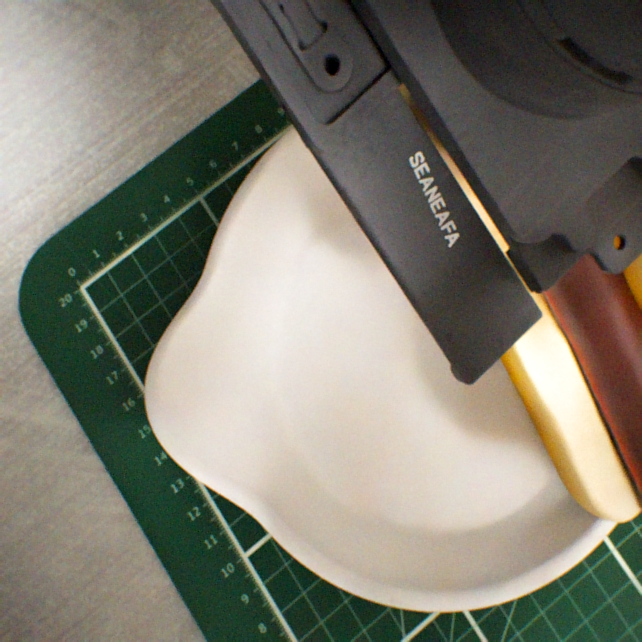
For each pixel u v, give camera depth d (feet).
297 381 1.594
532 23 0.737
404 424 1.580
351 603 1.543
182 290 1.644
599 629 1.533
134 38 1.744
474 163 0.888
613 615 1.537
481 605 1.449
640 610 1.539
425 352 1.603
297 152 1.599
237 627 1.537
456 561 1.506
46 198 1.686
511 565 1.480
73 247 1.660
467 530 1.543
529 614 1.538
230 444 1.503
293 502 1.514
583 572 1.550
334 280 1.628
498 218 0.907
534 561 1.470
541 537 1.501
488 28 0.800
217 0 0.919
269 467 1.525
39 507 1.583
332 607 1.542
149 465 1.587
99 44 1.742
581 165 0.899
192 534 1.565
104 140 1.707
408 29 0.876
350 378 1.595
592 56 0.711
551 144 0.895
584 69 0.738
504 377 1.594
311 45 0.923
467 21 0.826
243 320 1.577
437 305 0.967
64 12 1.755
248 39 0.916
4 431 1.608
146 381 1.487
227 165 1.688
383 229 0.958
